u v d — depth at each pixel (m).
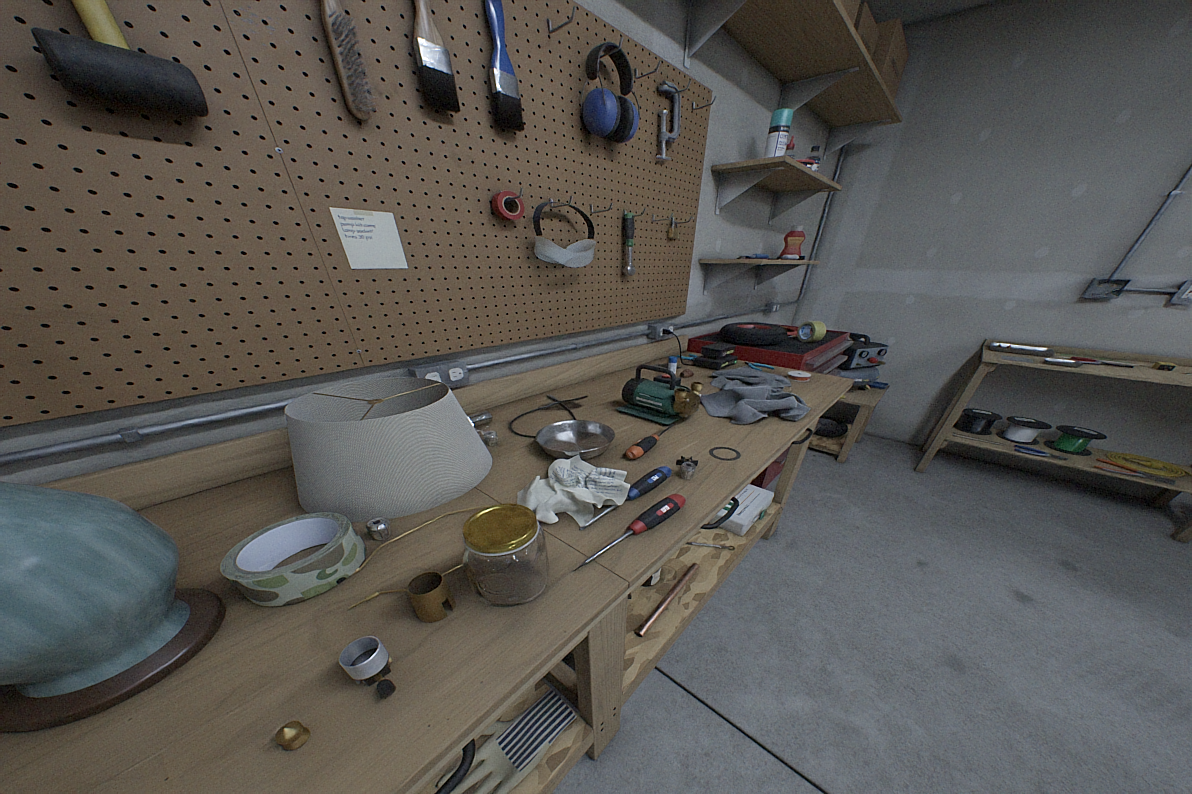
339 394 0.638
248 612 0.399
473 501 0.587
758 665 1.089
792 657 1.112
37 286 0.423
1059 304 1.792
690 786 0.836
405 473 0.536
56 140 0.398
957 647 1.148
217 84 0.458
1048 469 2.080
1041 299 1.820
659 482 0.619
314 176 0.552
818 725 0.949
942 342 2.120
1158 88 1.409
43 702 0.302
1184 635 1.196
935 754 0.897
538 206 0.799
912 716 0.971
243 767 0.279
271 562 0.454
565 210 0.884
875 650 1.136
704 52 1.041
